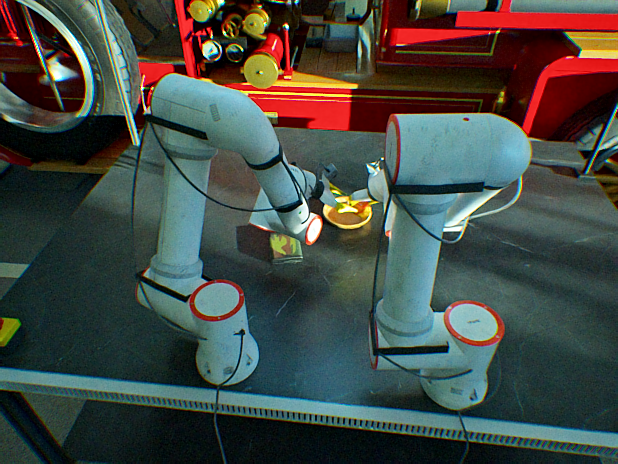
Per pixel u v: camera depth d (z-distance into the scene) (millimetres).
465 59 2182
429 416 1007
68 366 1102
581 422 994
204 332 972
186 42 2215
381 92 2344
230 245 1433
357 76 2399
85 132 2296
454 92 2309
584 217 1536
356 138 1952
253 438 1599
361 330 1181
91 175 3298
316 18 3194
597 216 1540
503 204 1592
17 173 3314
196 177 941
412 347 901
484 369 957
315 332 1177
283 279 1320
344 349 1137
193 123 864
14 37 2581
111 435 1609
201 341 1007
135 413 1671
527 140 723
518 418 1001
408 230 782
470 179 719
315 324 1196
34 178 3265
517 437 978
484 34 2104
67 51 2306
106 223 1517
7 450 1806
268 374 1084
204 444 1584
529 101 1977
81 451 1567
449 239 1452
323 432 1615
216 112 836
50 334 1174
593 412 1011
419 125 697
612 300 1258
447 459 1544
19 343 1154
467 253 1402
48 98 2549
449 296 1269
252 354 1079
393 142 724
